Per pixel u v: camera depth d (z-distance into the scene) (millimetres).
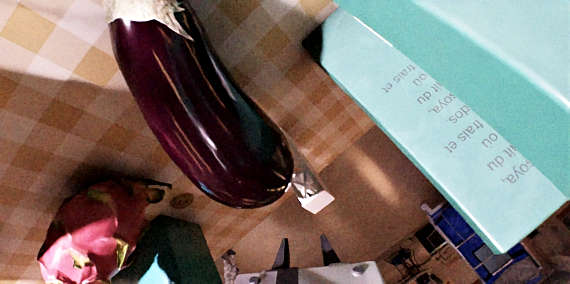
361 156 2329
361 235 4176
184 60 162
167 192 328
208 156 188
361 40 237
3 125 190
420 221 5790
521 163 157
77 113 214
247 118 196
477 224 161
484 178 165
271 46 257
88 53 189
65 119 212
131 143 258
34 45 168
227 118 185
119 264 235
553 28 56
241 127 192
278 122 334
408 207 4376
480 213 161
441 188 180
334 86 336
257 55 257
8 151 205
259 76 274
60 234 216
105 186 251
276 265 200
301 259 3580
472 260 3959
